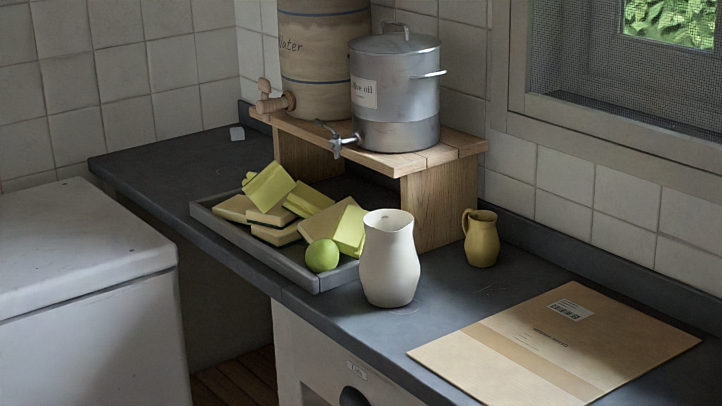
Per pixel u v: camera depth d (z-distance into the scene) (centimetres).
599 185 181.7
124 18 260.3
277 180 201.2
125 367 213.7
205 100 282.8
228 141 273.9
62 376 204.8
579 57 177.0
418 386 157.1
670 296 171.7
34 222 225.6
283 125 216.9
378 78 188.0
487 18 195.0
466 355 162.1
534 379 154.6
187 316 288.5
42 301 196.5
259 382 289.8
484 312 176.7
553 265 193.8
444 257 198.9
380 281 175.6
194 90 279.7
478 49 199.6
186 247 281.1
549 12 180.2
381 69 187.1
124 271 206.0
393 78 187.3
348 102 213.8
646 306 176.7
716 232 162.6
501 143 201.1
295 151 234.9
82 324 204.1
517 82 190.2
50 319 199.2
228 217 215.3
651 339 164.8
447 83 210.3
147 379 218.2
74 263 204.0
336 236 191.5
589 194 184.4
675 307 171.4
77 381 207.4
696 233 166.1
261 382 289.8
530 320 172.4
